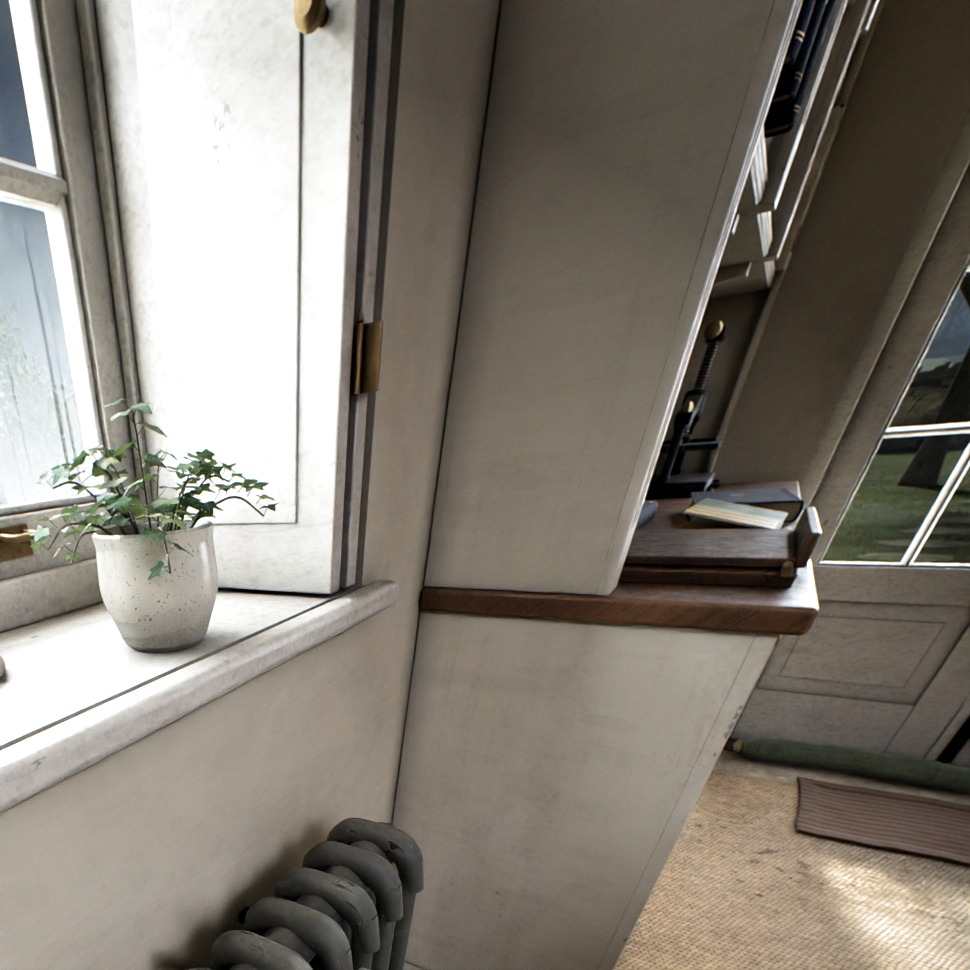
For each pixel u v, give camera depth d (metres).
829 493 1.756
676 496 1.495
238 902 0.718
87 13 0.522
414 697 0.953
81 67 0.546
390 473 0.675
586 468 0.683
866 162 1.296
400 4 0.456
